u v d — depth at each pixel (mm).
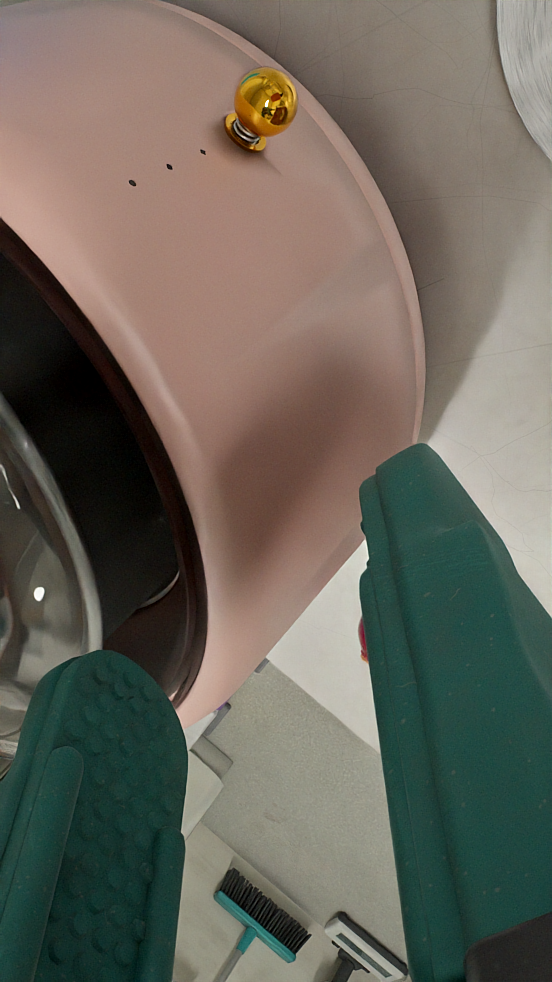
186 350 139
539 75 169
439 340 222
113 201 138
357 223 180
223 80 171
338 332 171
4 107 138
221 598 158
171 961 106
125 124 148
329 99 203
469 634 77
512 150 187
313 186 173
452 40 181
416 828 66
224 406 144
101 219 135
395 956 2370
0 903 94
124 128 148
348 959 2408
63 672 128
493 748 65
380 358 185
